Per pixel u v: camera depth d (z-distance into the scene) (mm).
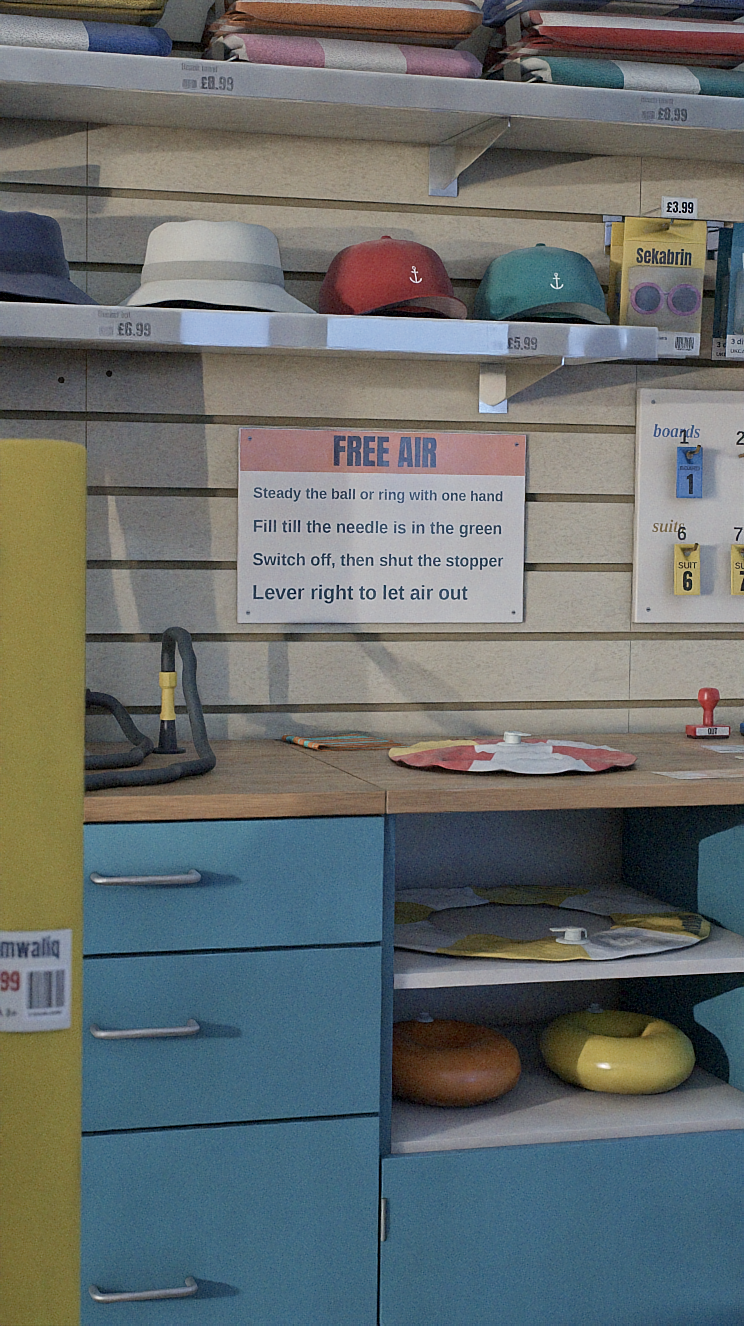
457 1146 2542
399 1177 2504
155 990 2407
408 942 2659
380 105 2705
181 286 2672
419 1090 2652
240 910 2427
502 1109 2666
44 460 1146
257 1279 2466
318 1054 2465
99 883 2348
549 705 3134
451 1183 2522
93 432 2910
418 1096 2656
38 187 2878
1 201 2853
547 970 2557
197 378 2943
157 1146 2422
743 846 2755
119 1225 2416
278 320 2660
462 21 2706
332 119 2815
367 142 2983
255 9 2655
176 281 2689
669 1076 2717
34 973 1106
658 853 3012
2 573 1135
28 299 2820
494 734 3100
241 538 2970
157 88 2598
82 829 1140
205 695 2980
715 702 3068
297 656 3011
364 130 2899
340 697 3033
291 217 2962
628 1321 2599
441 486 3043
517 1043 2997
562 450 3096
